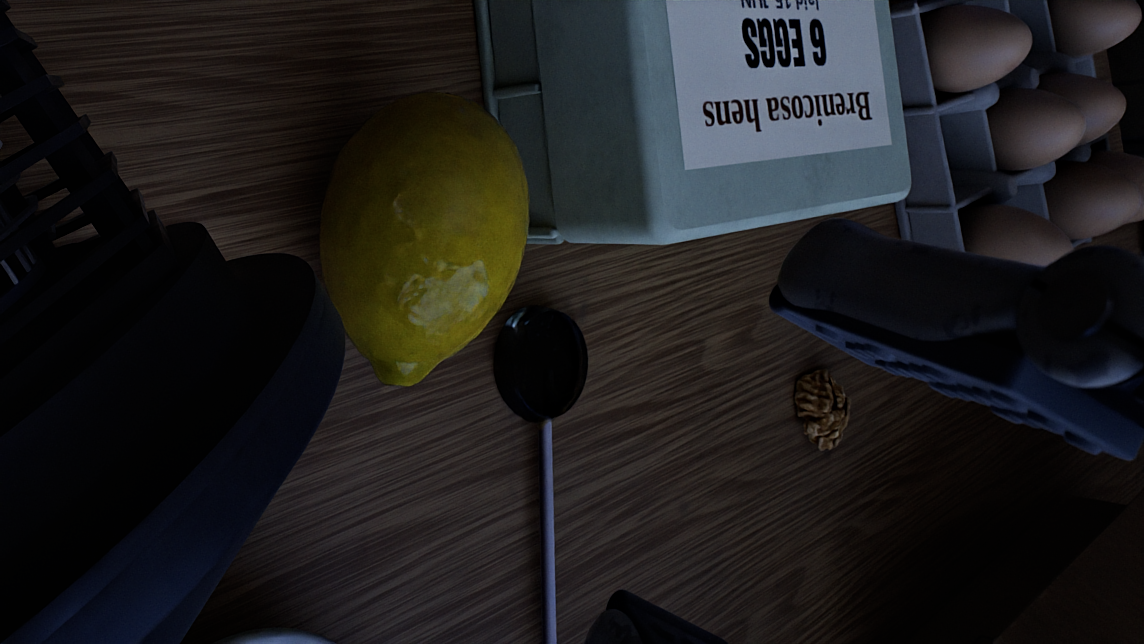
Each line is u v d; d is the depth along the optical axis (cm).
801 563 42.7
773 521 41.9
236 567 28.3
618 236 30.8
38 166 26.4
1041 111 49.2
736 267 42.3
